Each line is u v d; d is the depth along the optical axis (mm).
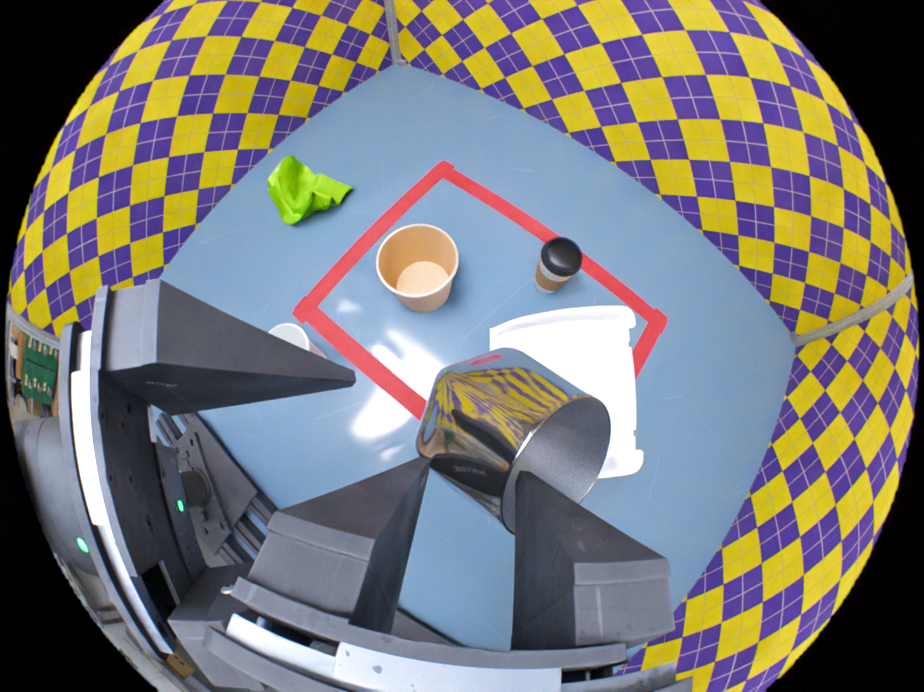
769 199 391
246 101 466
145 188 388
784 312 536
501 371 150
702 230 588
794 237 393
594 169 621
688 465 490
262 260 560
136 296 61
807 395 438
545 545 82
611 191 608
